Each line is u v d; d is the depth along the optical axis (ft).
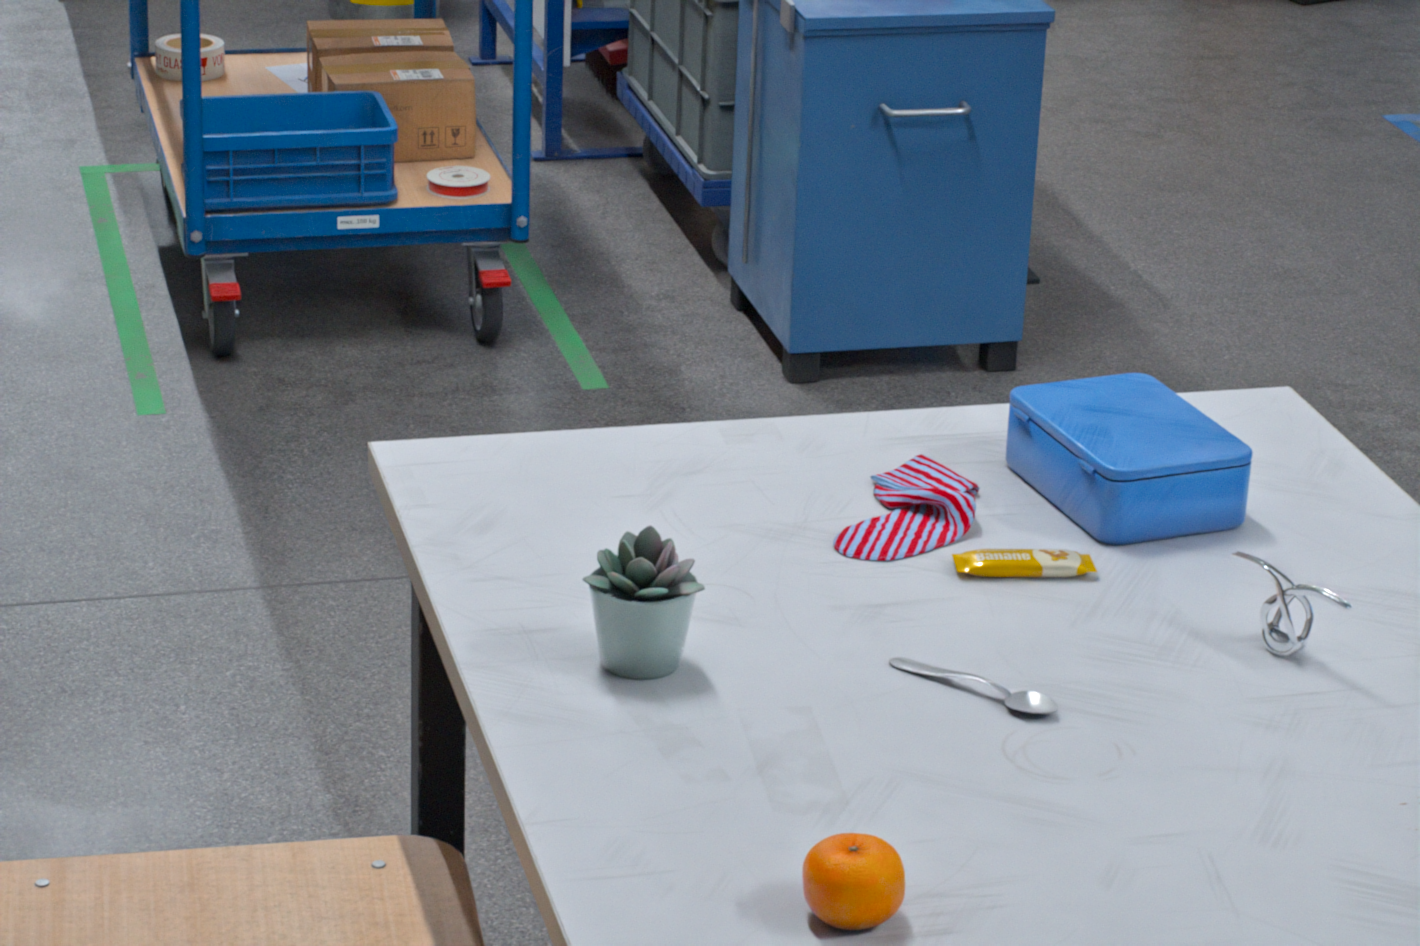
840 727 7.201
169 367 15.584
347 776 11.930
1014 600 7.840
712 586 7.849
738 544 8.079
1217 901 6.567
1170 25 22.024
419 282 16.805
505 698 7.268
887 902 6.366
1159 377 15.960
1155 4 22.519
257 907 8.197
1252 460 8.704
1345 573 8.057
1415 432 15.425
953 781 6.991
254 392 15.333
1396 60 21.436
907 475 8.464
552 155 18.751
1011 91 15.356
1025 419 8.428
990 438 8.776
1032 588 7.907
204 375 15.506
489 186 16.003
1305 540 8.233
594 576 7.345
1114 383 8.599
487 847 11.493
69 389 15.280
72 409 15.056
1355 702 7.408
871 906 6.348
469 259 15.996
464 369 15.705
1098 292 17.058
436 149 16.318
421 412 15.183
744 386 15.640
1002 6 15.256
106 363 15.601
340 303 16.476
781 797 6.897
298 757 12.049
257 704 12.425
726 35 16.481
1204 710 7.343
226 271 15.564
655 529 7.369
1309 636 7.718
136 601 13.212
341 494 14.279
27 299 16.360
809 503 8.329
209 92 17.281
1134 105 20.244
